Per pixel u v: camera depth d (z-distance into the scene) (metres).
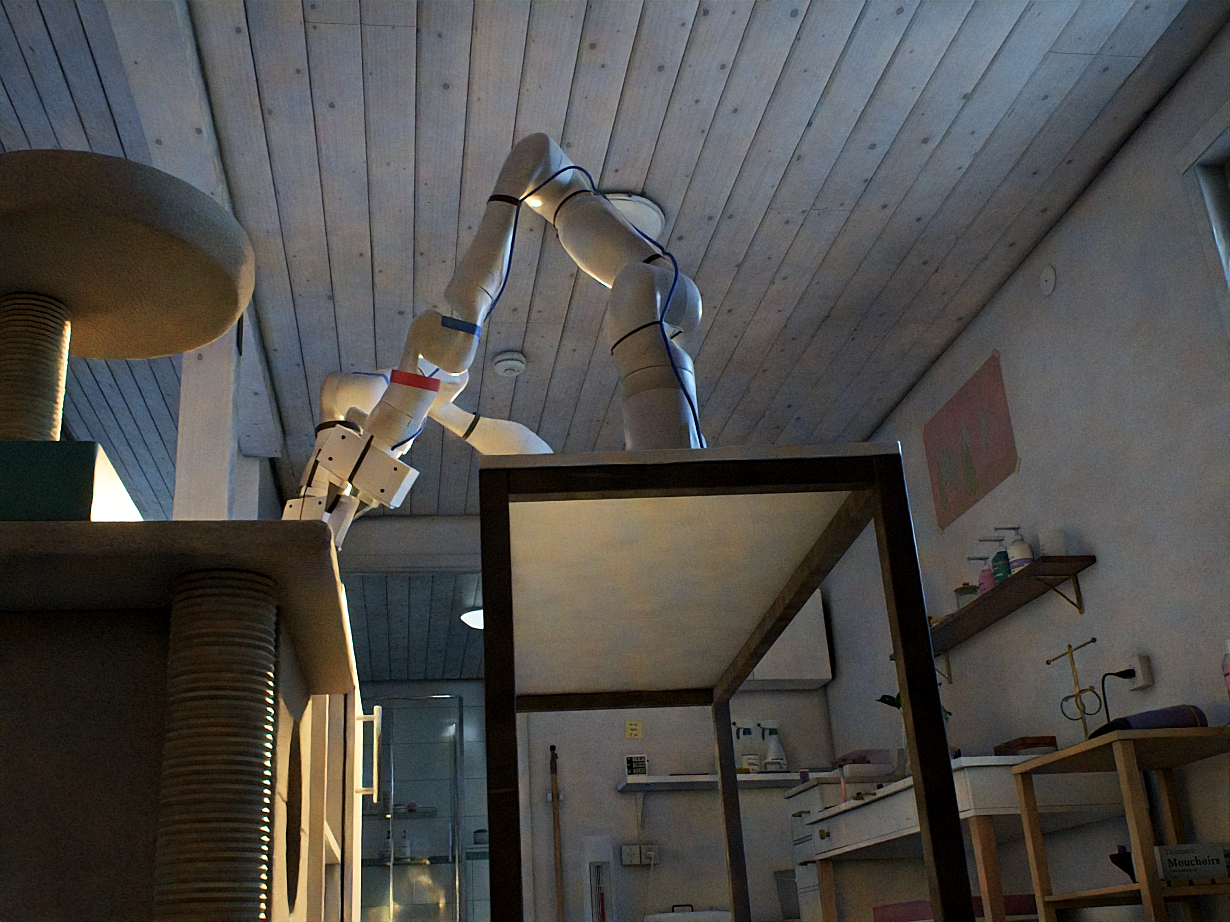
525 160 1.858
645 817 5.225
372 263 3.609
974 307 4.008
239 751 0.949
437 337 1.802
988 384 3.975
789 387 4.504
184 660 0.970
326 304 3.810
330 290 3.734
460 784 7.601
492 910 1.156
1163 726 2.744
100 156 1.293
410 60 2.818
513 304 3.855
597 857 4.876
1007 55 2.886
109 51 2.926
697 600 1.828
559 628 1.946
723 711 2.400
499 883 1.165
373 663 8.204
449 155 3.147
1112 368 3.287
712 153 3.186
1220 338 2.846
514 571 1.657
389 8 2.665
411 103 2.955
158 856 0.935
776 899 5.162
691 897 5.130
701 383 4.440
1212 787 2.877
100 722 1.048
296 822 1.314
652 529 1.520
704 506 1.451
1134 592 3.191
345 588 6.596
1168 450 3.046
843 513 1.451
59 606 1.073
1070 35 2.828
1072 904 2.853
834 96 2.999
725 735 2.384
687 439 1.483
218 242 1.375
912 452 4.562
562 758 5.276
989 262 3.752
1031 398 3.709
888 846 3.786
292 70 2.833
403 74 2.860
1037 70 2.942
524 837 5.130
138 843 1.017
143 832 1.021
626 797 5.246
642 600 1.816
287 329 3.947
